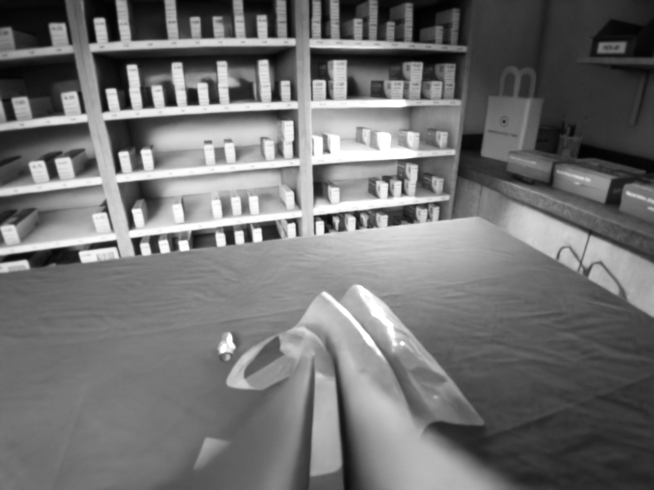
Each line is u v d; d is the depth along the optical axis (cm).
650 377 48.0
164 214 111.9
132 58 108.1
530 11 142.2
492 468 37.5
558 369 50.7
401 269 79.1
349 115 137.6
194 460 38.8
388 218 152.5
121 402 45.9
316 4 92.3
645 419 41.6
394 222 139.0
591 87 132.2
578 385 47.7
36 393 46.5
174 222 105.4
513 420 43.1
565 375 49.6
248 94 123.6
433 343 56.9
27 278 75.9
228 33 113.8
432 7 119.4
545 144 143.0
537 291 70.2
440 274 76.9
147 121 117.1
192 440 41.2
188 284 73.8
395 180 125.0
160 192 127.9
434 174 135.2
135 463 38.1
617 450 38.2
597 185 88.8
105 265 81.6
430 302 67.4
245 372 51.5
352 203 119.6
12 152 107.4
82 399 46.1
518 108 122.8
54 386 47.9
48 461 37.5
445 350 55.3
